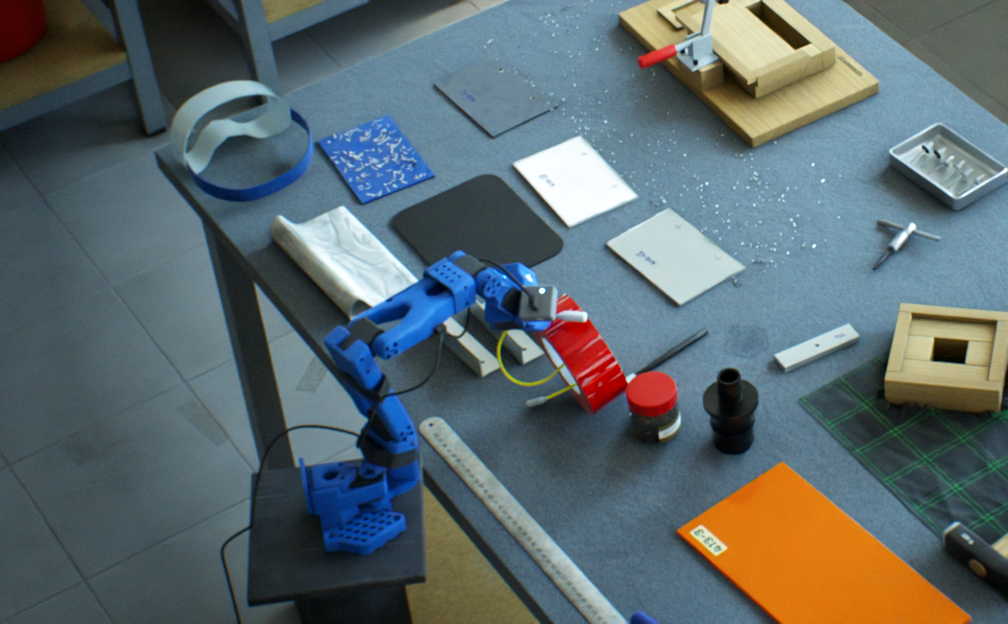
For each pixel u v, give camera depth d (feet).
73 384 13.841
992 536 8.828
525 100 10.920
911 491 9.014
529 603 8.764
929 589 8.636
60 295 14.424
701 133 10.694
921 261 9.982
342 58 16.078
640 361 9.615
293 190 10.533
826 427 9.285
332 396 13.657
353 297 9.826
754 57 10.820
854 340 9.625
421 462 9.097
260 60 15.460
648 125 10.755
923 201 10.270
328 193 10.505
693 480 9.114
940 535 8.843
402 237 10.259
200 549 12.838
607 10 11.433
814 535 8.854
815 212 10.250
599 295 9.922
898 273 9.933
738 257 10.057
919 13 16.143
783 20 11.049
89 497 13.165
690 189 10.405
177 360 13.946
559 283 9.989
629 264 10.056
